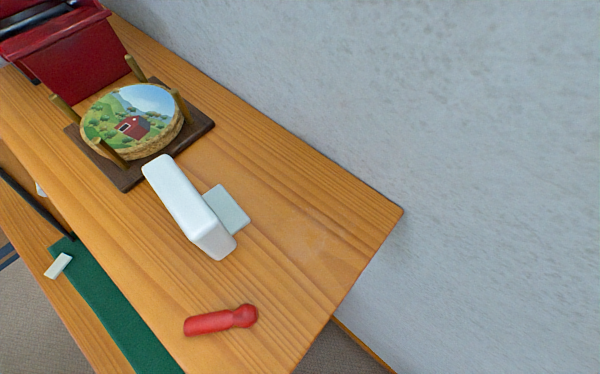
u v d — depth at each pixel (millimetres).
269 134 279
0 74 319
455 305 306
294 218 232
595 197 126
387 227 229
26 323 1261
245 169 257
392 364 1024
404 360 784
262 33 205
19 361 1188
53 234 563
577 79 102
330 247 220
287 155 266
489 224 184
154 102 265
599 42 91
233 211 230
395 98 164
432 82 141
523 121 124
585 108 106
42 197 605
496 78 120
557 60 102
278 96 252
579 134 113
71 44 262
